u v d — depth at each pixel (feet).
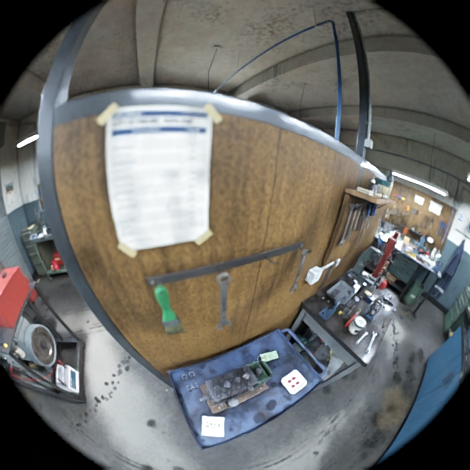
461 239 2.985
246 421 1.244
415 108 2.414
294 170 1.491
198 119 0.840
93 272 0.945
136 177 0.826
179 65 4.129
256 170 1.294
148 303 1.342
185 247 1.294
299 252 2.194
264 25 1.804
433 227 5.190
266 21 1.609
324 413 2.210
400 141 6.195
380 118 4.569
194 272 1.345
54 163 0.500
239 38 2.566
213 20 1.628
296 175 1.533
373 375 2.868
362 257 3.912
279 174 1.425
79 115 0.473
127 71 3.475
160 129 0.765
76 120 0.474
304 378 1.891
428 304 4.957
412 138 5.065
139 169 0.815
